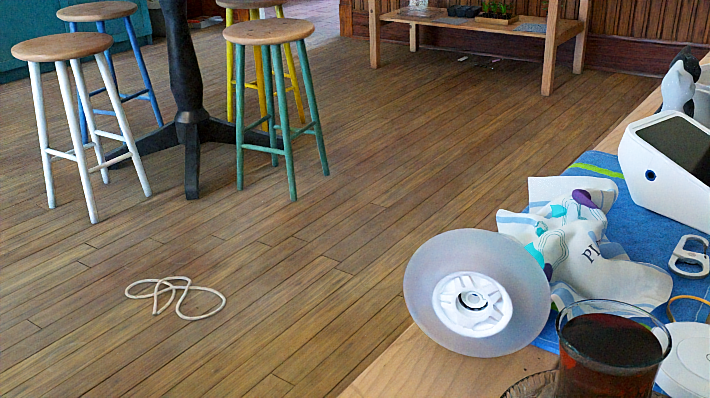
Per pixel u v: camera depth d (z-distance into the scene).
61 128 3.370
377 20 3.977
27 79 4.202
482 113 3.311
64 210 2.547
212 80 4.022
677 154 0.617
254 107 3.539
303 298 1.964
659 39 3.632
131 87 3.959
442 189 2.570
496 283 0.434
